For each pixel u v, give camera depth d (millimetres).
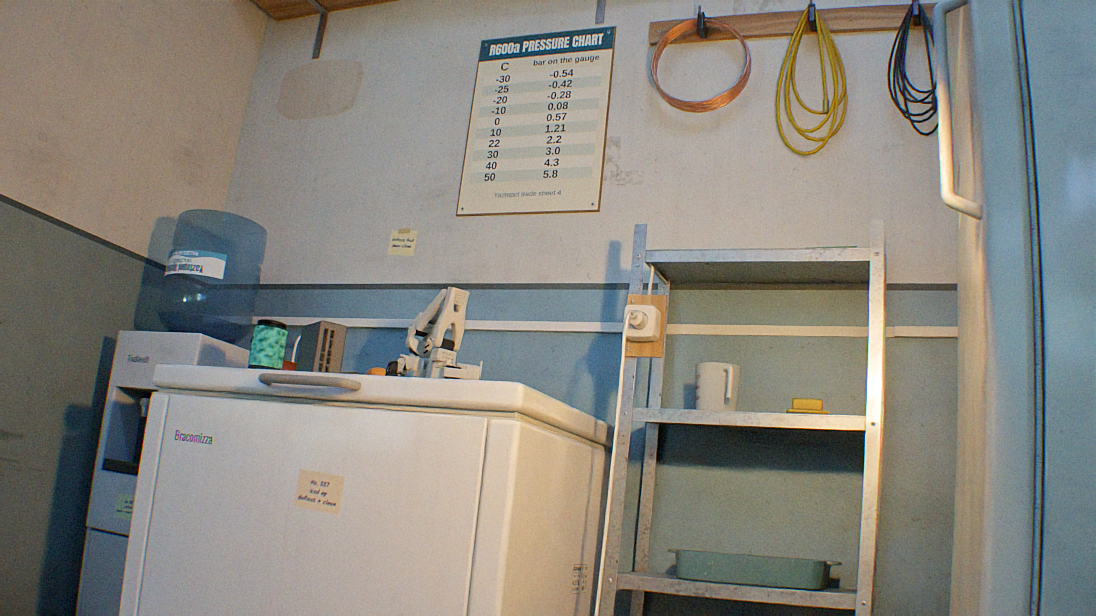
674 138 2433
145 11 2574
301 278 2749
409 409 1739
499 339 2458
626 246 2399
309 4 2972
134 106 2555
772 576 1819
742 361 2211
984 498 948
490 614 1563
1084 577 879
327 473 1753
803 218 2250
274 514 1772
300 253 2776
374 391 1756
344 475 1738
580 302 2403
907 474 2004
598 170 2480
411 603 1620
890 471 2019
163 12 2644
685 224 2357
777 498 2095
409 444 1706
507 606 1592
